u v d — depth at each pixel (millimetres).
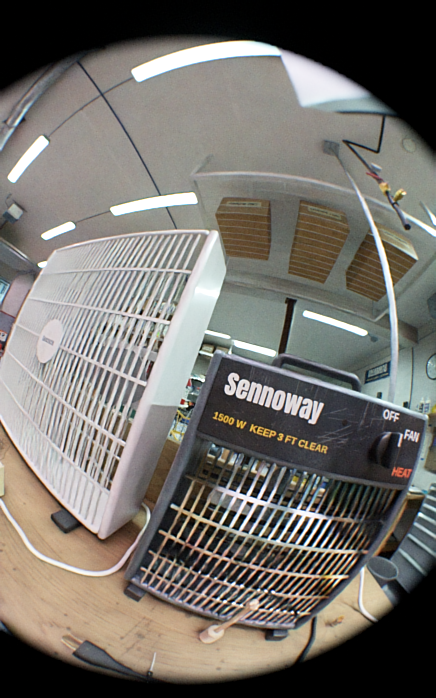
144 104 514
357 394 116
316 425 123
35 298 399
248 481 319
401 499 66
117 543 202
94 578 116
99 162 1132
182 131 761
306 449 120
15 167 957
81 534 188
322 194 882
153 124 711
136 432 212
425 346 1133
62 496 223
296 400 133
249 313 3499
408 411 90
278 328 3579
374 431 101
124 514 228
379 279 917
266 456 130
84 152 983
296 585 75
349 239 1117
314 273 1315
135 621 67
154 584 121
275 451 128
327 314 2031
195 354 314
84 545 169
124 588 117
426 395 1004
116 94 389
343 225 772
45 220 2182
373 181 487
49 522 177
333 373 191
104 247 340
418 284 882
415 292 985
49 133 641
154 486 372
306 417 127
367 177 495
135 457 218
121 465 206
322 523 169
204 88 348
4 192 1363
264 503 119
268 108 394
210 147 870
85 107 459
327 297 1925
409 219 344
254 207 1067
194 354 310
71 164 1122
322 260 1136
